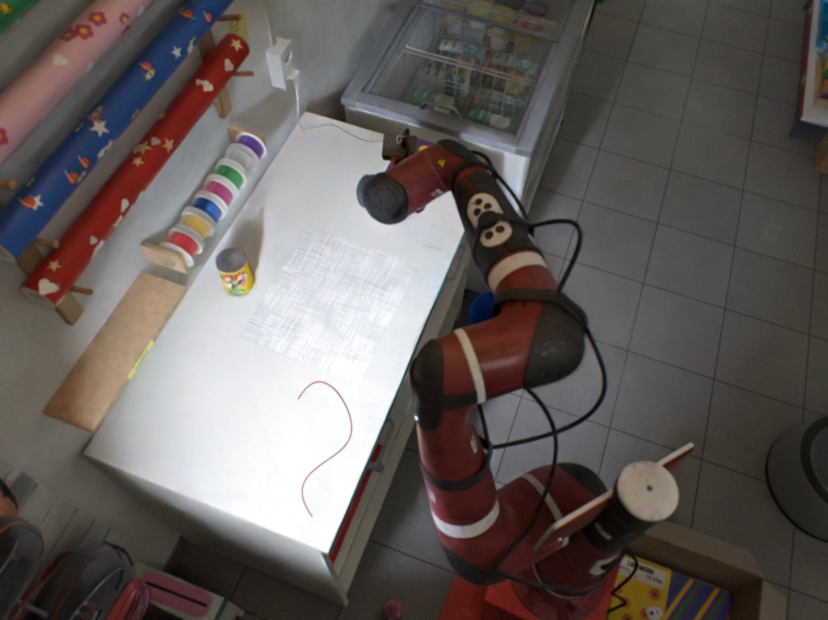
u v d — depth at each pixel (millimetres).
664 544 2077
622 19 3751
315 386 1583
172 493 1485
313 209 1853
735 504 2375
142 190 1276
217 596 1894
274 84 1808
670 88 3473
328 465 1487
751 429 2522
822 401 2590
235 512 1429
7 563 963
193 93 1367
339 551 1852
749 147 3274
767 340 2722
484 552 1067
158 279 1486
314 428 1530
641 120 3345
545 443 2469
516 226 1009
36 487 1348
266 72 1761
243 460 1487
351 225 1829
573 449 2461
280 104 1898
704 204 3079
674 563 2191
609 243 2948
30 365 1251
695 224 3018
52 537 1457
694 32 3713
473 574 1098
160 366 1597
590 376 2614
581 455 2450
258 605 2159
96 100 1196
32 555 1041
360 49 2356
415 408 926
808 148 3284
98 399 1337
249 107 1734
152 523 1965
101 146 1129
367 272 1750
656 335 2718
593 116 3349
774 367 2660
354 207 1861
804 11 3844
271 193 1877
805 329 2754
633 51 3613
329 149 1969
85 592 1249
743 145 3280
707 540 2152
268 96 1814
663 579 2178
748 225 3024
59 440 1409
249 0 1572
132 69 1192
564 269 2869
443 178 1141
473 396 879
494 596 1405
